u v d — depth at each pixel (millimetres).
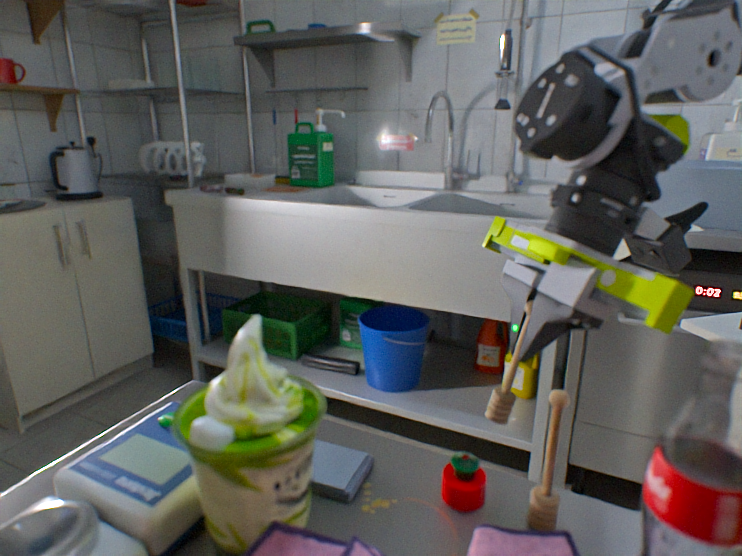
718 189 1166
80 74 2253
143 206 2648
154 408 502
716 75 337
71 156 2028
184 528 337
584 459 1477
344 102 2117
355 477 393
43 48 2098
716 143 1420
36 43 2068
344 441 450
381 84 2022
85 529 302
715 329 603
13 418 1868
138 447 377
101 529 319
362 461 408
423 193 1965
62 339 1955
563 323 382
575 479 1570
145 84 2279
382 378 1772
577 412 1441
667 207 1226
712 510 240
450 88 1903
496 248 455
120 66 2424
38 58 2085
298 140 2019
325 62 2106
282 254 1717
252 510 295
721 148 1418
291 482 303
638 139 327
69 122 2236
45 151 2158
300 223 1647
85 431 1894
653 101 367
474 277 1423
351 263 1599
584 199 354
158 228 2307
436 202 1803
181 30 2399
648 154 345
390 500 379
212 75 2388
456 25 1830
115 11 2365
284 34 1944
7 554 287
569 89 318
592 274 344
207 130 2493
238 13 2232
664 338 1283
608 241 358
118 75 2421
